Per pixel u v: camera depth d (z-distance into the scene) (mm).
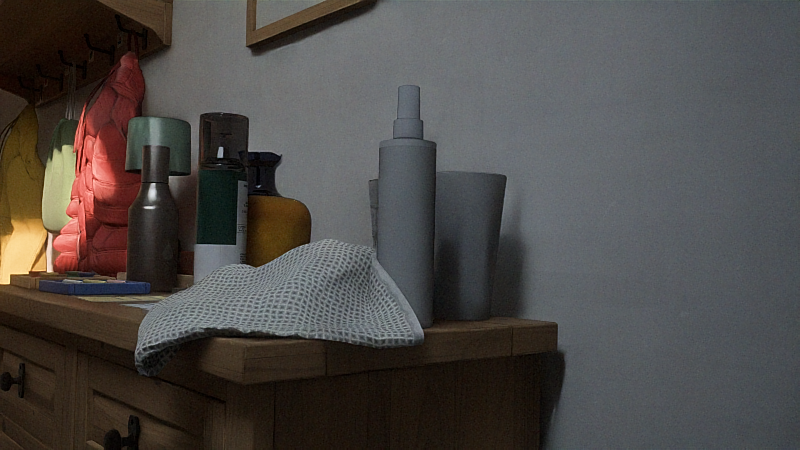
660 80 703
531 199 815
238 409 565
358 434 611
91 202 1497
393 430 636
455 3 919
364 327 592
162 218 1121
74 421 852
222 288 691
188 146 1308
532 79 821
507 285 837
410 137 658
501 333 696
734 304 641
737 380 637
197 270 747
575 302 766
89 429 826
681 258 680
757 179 631
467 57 899
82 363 839
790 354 605
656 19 709
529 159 820
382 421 628
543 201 803
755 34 637
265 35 1234
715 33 664
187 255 1182
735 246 643
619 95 736
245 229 764
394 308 619
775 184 619
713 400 652
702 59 672
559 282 782
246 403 556
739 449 633
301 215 837
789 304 607
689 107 680
